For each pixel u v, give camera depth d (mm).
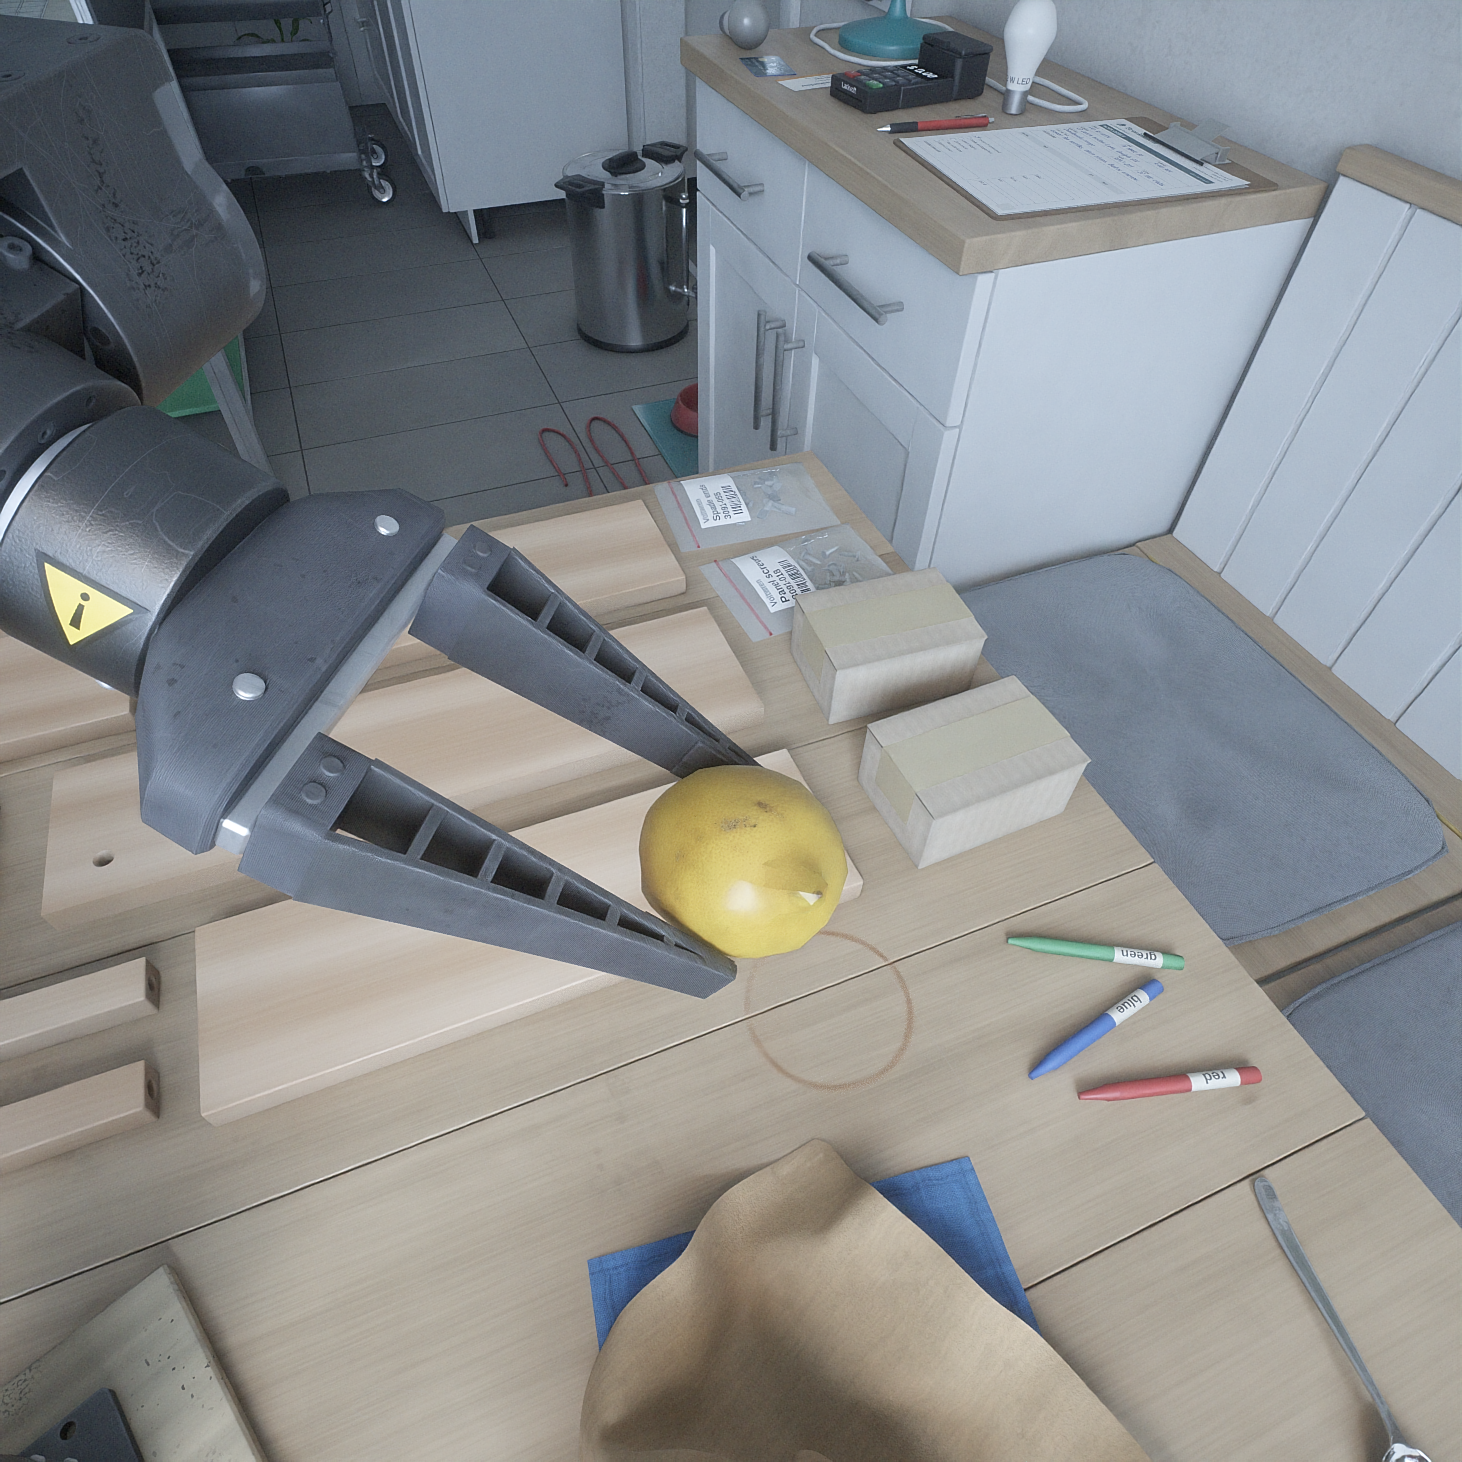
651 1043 444
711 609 652
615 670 252
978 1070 438
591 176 2214
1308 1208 400
